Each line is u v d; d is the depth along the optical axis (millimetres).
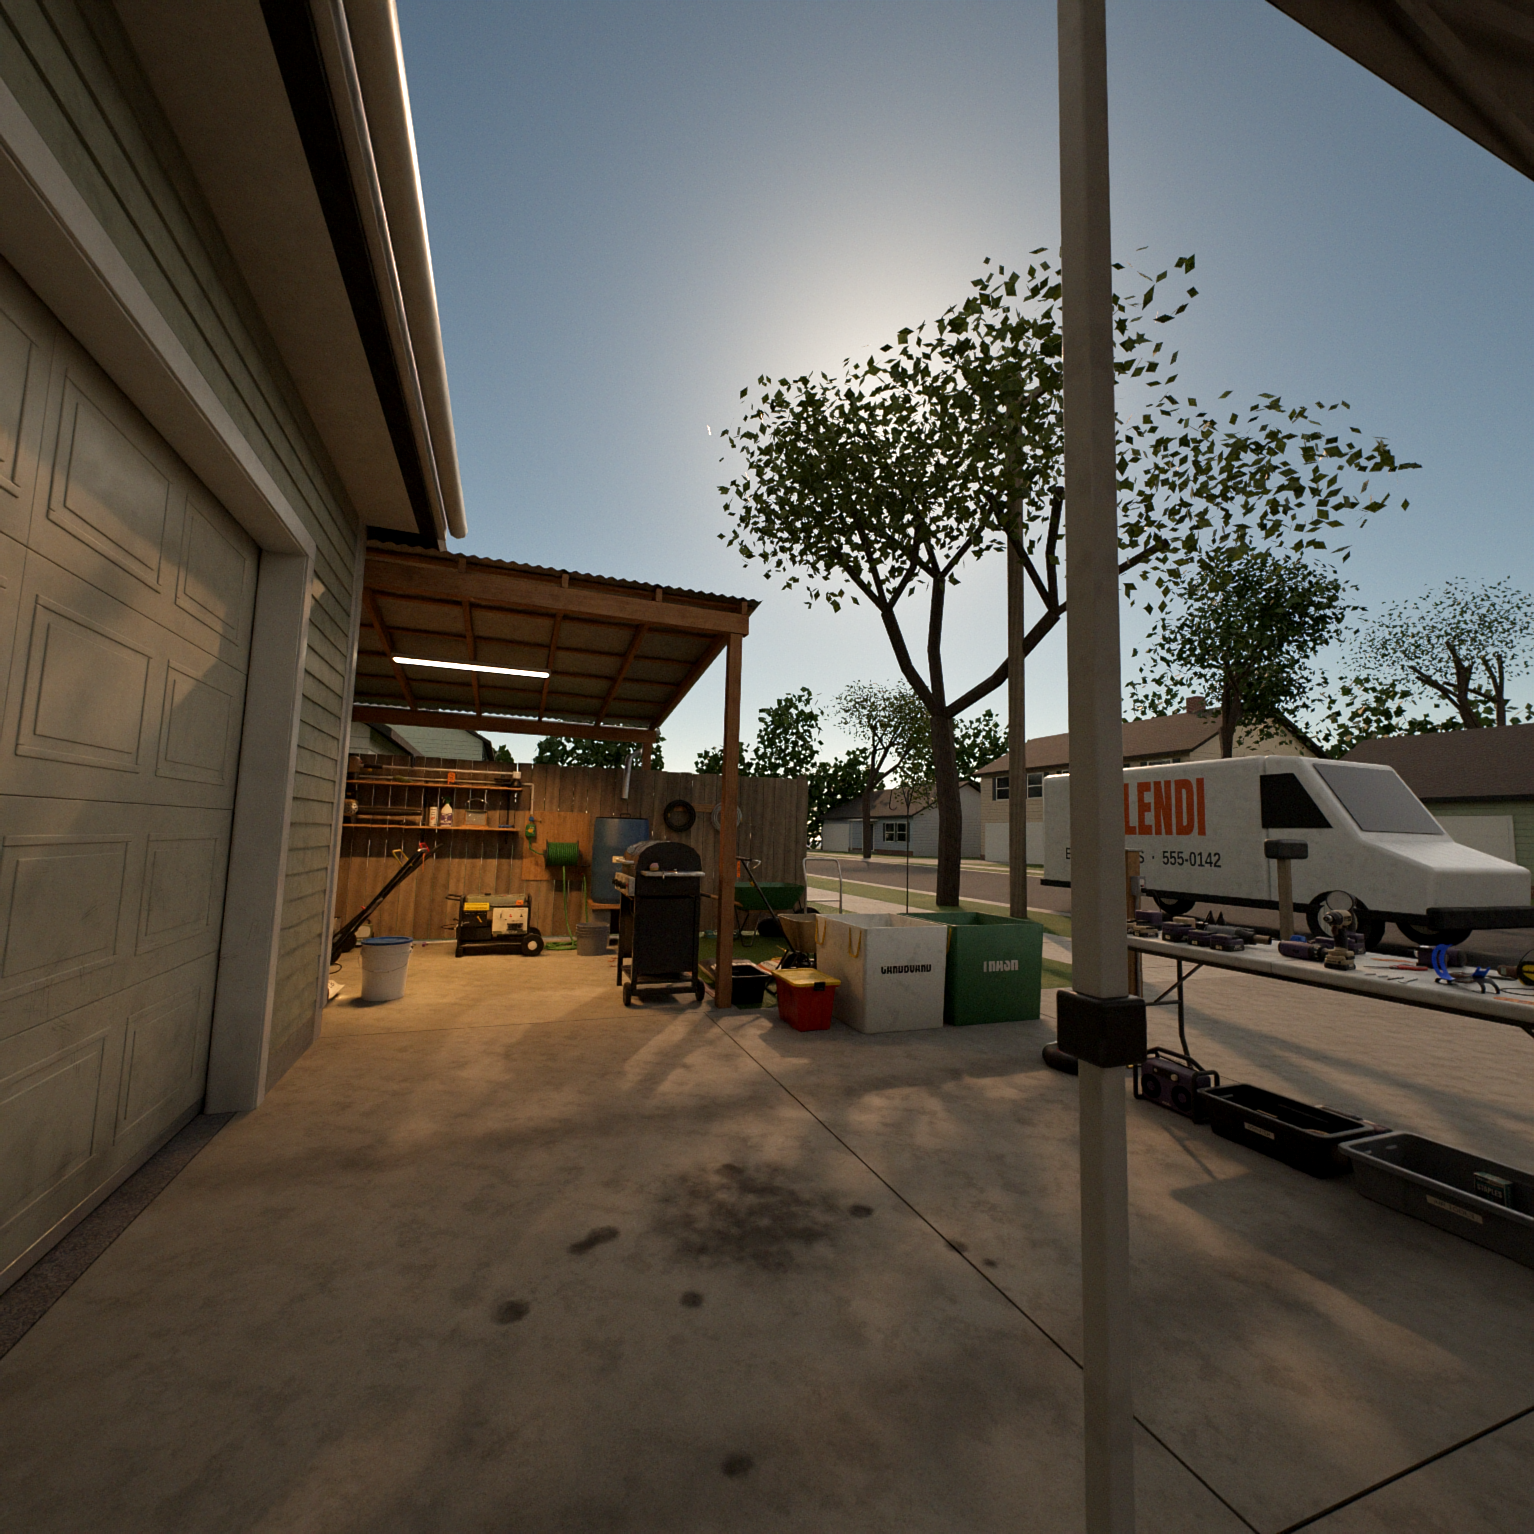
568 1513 1145
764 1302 1675
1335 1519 1171
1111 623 552
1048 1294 1734
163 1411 1320
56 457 1610
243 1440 1263
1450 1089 3330
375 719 6694
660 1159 2393
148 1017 2206
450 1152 2402
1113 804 537
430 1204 2068
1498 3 896
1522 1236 1907
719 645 5314
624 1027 3994
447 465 3274
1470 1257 1944
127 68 1515
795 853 8165
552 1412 1342
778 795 8147
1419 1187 2127
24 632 1546
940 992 4181
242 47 1518
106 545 1828
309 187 1849
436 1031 3814
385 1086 2991
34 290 1498
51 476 1602
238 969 2731
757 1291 1715
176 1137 2458
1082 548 561
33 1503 1137
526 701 6967
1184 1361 1521
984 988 4297
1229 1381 1468
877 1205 2133
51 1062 1729
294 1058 3240
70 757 1727
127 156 1535
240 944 2740
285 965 3032
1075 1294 1737
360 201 1864
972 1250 1912
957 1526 1141
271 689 2847
